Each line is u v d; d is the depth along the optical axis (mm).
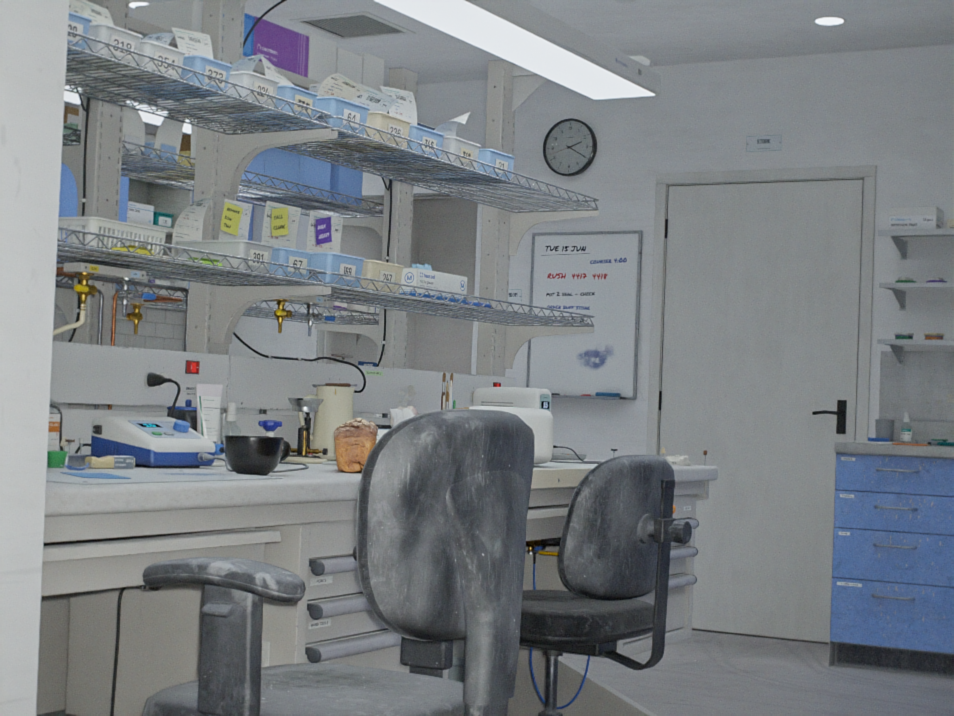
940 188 6810
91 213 3752
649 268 7457
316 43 4654
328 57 4708
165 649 2933
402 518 2132
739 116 7272
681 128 7409
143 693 2954
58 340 7756
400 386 4228
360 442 3080
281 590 2089
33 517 1899
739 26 6658
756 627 7125
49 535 2242
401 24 6860
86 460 2847
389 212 4930
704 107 7358
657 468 3622
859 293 6966
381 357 4920
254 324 8570
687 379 7341
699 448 7297
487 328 4754
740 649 6716
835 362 7003
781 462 7103
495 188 4347
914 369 6825
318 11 6687
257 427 3704
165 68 3025
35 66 1886
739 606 7168
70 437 3167
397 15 6705
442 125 4246
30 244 1886
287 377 3783
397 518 2128
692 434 7316
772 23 6584
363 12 6658
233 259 3236
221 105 3291
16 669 1878
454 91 8022
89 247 2813
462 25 3865
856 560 6285
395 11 6638
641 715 4518
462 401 4520
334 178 4818
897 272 6884
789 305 7118
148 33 4001
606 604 3658
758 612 7123
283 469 3143
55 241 1922
